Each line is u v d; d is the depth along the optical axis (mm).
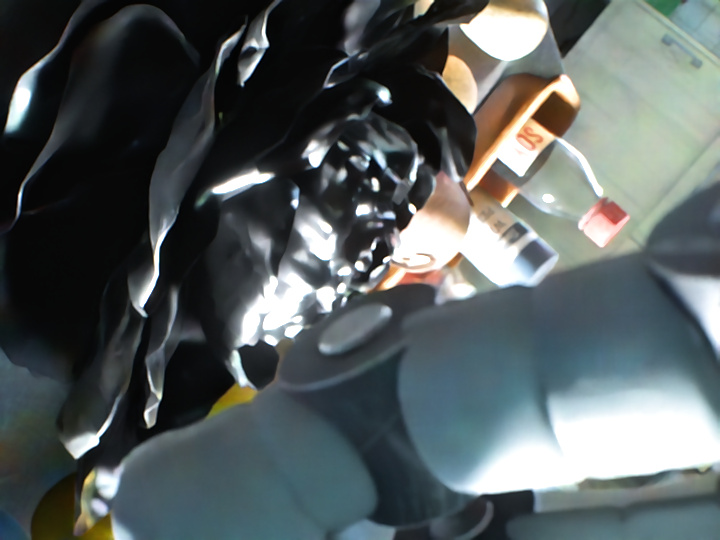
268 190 236
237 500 54
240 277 260
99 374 229
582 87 2312
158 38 220
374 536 80
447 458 50
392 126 273
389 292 58
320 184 251
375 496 56
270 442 54
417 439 50
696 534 51
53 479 466
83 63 201
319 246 261
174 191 171
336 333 55
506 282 562
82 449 232
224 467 54
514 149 526
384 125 271
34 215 248
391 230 289
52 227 260
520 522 60
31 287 278
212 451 55
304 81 216
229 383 339
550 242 2444
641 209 2315
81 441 231
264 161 228
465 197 459
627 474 2911
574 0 2317
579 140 2348
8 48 211
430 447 50
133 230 327
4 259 256
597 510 56
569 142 2362
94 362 236
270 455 54
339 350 54
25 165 241
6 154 233
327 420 53
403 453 53
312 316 292
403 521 57
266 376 335
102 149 249
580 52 2290
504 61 492
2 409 363
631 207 2325
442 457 50
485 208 554
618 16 2227
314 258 266
